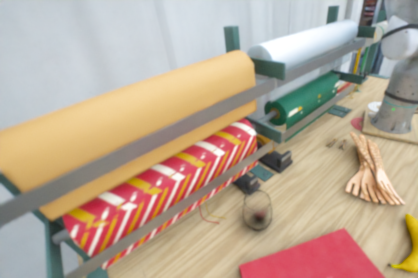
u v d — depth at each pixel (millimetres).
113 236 417
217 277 479
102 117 325
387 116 813
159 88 376
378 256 467
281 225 571
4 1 384
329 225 550
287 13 913
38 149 280
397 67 734
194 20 649
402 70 712
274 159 774
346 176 684
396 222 527
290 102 684
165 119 388
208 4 657
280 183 699
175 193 484
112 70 564
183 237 577
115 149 348
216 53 755
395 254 464
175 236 582
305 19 1007
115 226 412
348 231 528
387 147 773
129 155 340
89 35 498
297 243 523
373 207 574
